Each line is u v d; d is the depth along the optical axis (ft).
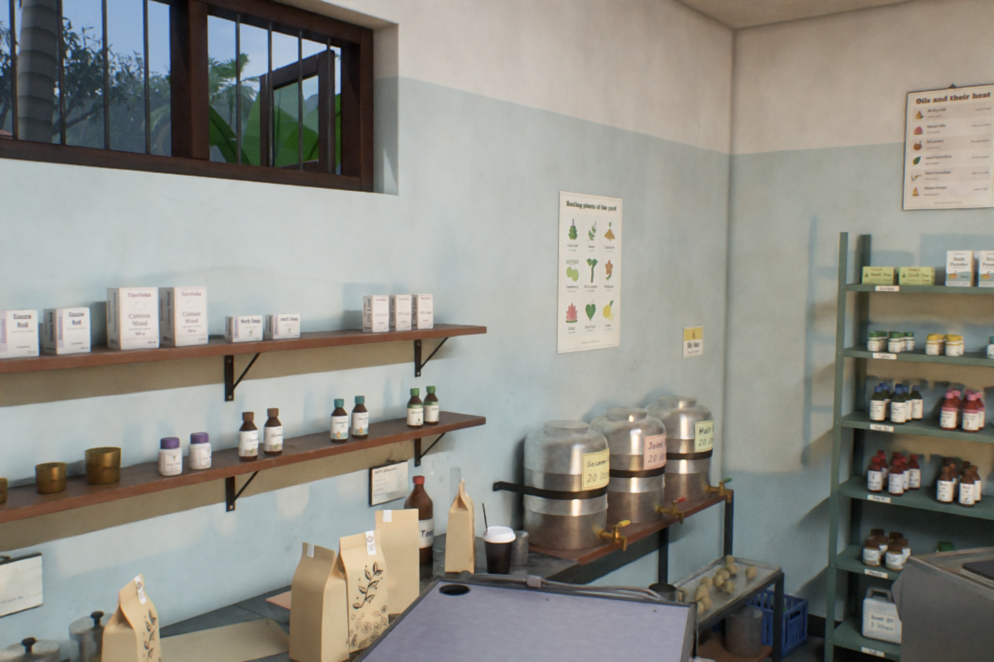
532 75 10.523
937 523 13.108
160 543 7.098
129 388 6.830
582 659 5.294
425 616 5.912
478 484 10.134
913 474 12.849
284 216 7.868
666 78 12.987
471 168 9.765
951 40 12.684
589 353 11.775
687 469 12.098
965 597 8.395
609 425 11.117
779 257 14.352
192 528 7.315
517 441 10.659
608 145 11.876
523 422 10.732
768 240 14.449
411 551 7.471
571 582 9.661
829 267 13.878
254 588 7.821
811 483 14.215
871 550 12.749
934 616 8.754
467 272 9.801
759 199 14.507
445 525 9.732
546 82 10.743
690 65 13.533
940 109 12.762
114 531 6.795
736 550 15.047
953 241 12.794
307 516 8.239
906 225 13.167
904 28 13.053
